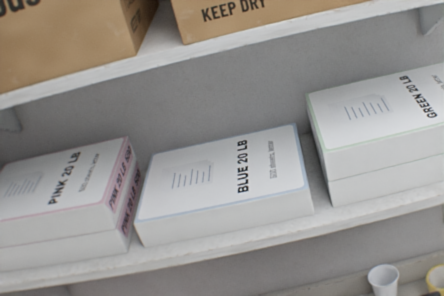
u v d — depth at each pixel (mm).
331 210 831
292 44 983
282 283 1231
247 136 989
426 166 818
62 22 635
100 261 818
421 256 1232
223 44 667
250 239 806
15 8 618
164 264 806
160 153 997
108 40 653
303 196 812
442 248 1244
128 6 678
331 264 1222
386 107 871
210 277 1200
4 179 913
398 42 1004
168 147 1045
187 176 904
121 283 1184
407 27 993
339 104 914
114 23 645
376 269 1189
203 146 988
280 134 971
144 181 917
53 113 985
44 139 1006
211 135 1044
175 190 872
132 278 1180
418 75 952
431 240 1228
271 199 809
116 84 976
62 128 1001
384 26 988
